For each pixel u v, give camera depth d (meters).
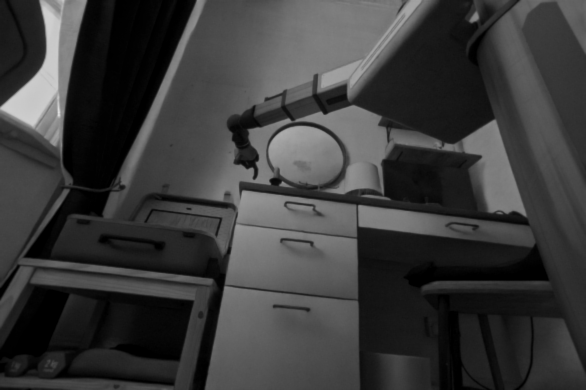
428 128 0.731
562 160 0.309
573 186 0.295
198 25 2.204
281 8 2.404
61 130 1.104
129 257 0.862
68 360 0.790
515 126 0.369
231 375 0.726
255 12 2.346
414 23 0.511
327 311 0.818
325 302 0.829
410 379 0.796
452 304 0.858
